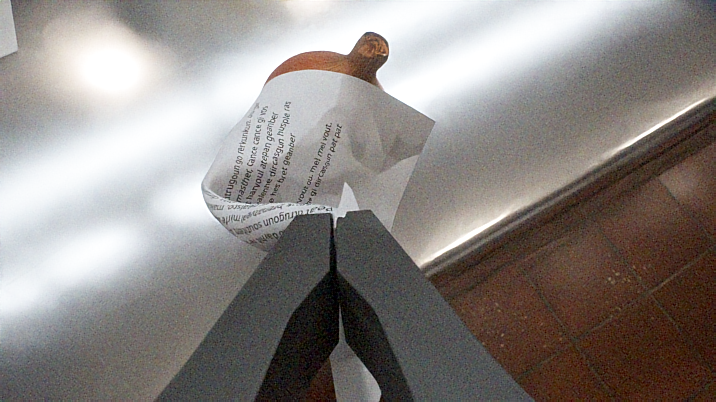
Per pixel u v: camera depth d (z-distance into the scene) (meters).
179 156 0.244
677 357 0.929
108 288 0.216
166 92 0.263
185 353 0.202
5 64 0.279
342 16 0.280
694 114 0.241
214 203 0.131
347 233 0.088
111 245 0.225
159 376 0.198
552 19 0.271
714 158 1.112
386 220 0.213
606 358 0.937
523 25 0.270
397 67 0.261
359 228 0.089
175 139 0.249
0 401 0.197
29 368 0.202
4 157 0.250
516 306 0.991
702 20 0.266
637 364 0.929
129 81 0.268
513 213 0.222
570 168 0.230
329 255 0.083
